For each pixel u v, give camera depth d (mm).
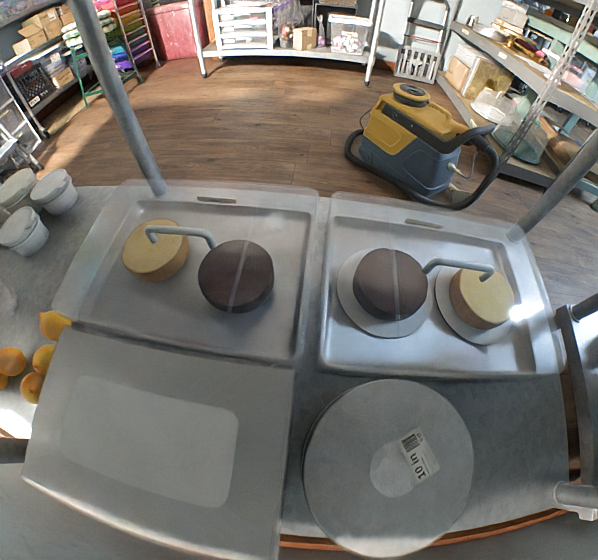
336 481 283
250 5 1315
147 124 1373
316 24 1557
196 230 401
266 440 259
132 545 303
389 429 316
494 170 703
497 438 361
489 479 326
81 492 208
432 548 400
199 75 1778
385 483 281
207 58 2034
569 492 263
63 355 290
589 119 726
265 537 206
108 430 251
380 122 972
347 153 1160
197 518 212
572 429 582
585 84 1670
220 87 1622
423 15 1449
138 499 215
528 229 534
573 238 1017
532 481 313
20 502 262
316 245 555
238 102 1481
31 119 1476
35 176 577
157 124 1365
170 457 244
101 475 223
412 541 238
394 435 311
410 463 291
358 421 322
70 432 243
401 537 242
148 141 1269
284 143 1236
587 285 873
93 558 227
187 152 1200
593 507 203
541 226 1038
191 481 233
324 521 257
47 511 285
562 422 360
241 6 1321
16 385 372
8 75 904
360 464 294
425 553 382
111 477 224
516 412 381
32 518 241
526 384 406
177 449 249
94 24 260
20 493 288
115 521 198
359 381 420
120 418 259
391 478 284
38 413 247
